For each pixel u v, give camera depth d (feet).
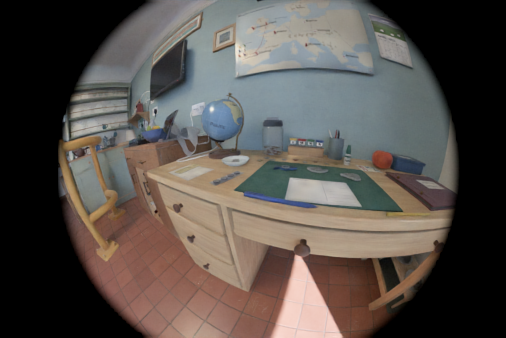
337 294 1.386
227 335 0.852
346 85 1.392
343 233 0.600
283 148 2.154
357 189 0.742
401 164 1.005
